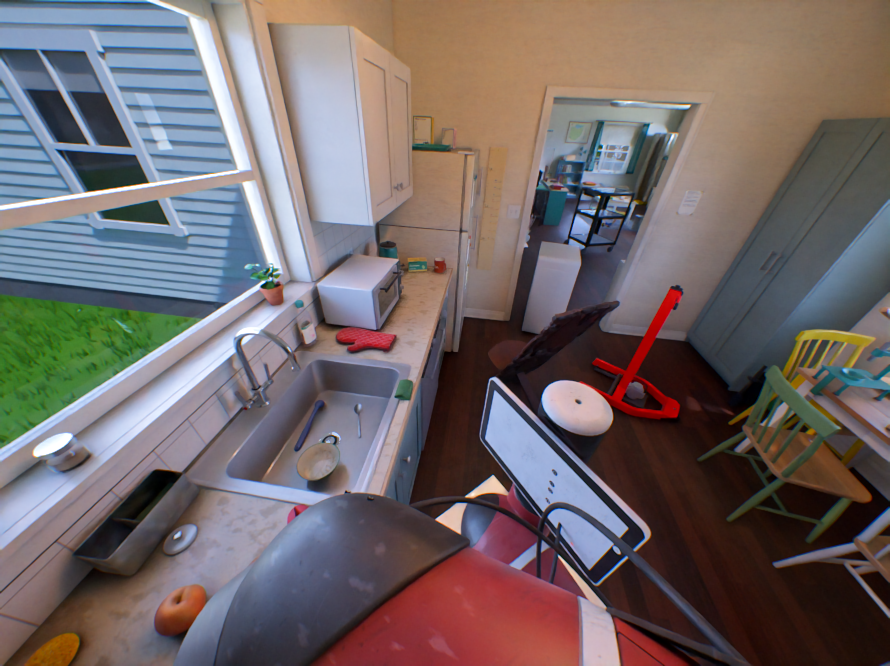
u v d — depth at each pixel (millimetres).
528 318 3062
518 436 436
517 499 467
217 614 129
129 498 736
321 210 1345
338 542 129
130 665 572
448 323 2625
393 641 102
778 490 1857
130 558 670
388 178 1506
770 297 2307
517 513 474
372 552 125
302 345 1413
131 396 825
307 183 1285
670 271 2833
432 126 2270
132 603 645
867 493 1402
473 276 3148
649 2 1896
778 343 2276
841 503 1460
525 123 2340
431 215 2112
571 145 9592
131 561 673
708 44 1964
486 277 3133
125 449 707
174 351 937
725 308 2710
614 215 5192
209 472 887
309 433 1231
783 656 1253
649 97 2142
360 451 1174
